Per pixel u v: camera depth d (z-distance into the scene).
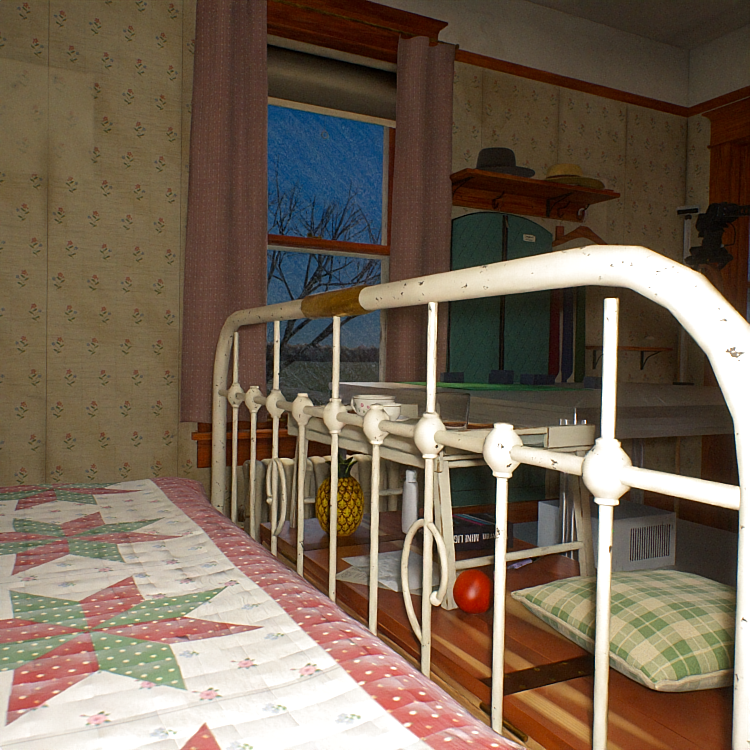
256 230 2.684
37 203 2.443
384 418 0.924
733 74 3.629
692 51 3.851
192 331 2.646
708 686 0.779
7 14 2.385
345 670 0.622
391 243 2.976
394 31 2.950
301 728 0.541
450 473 3.087
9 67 2.393
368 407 1.443
